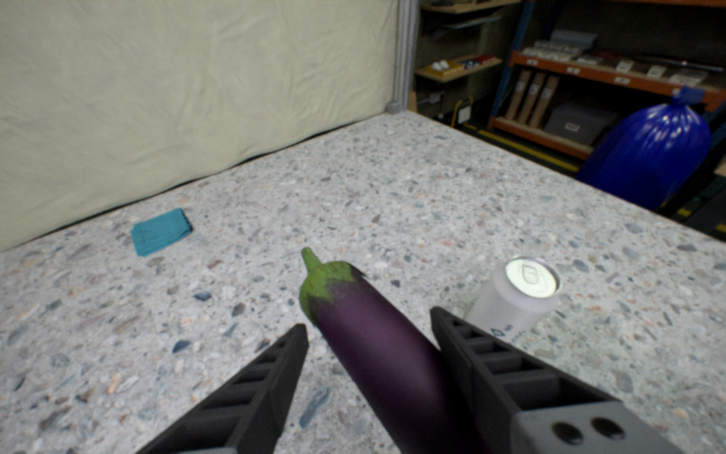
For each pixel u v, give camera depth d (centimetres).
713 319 40.5
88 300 45.6
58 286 47.7
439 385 9.1
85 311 44.1
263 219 58.7
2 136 46.7
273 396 7.5
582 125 203.1
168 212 59.6
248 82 65.4
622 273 46.6
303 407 33.9
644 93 196.8
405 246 52.2
